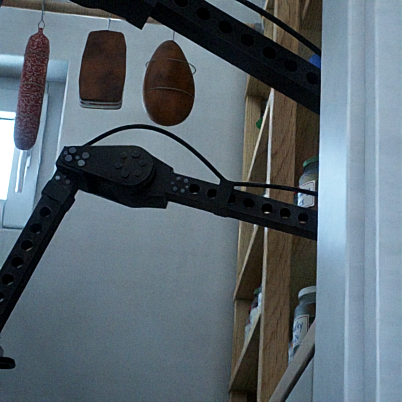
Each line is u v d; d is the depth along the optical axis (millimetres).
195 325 2744
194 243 2834
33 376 2620
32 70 2428
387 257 504
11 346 2639
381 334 488
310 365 1138
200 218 2866
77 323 2692
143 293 2754
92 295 2728
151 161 1558
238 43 1164
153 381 2667
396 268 503
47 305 2697
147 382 2663
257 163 2573
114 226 2813
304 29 1883
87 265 2757
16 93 3025
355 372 506
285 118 1784
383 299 495
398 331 490
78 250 2769
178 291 2773
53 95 3069
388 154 526
